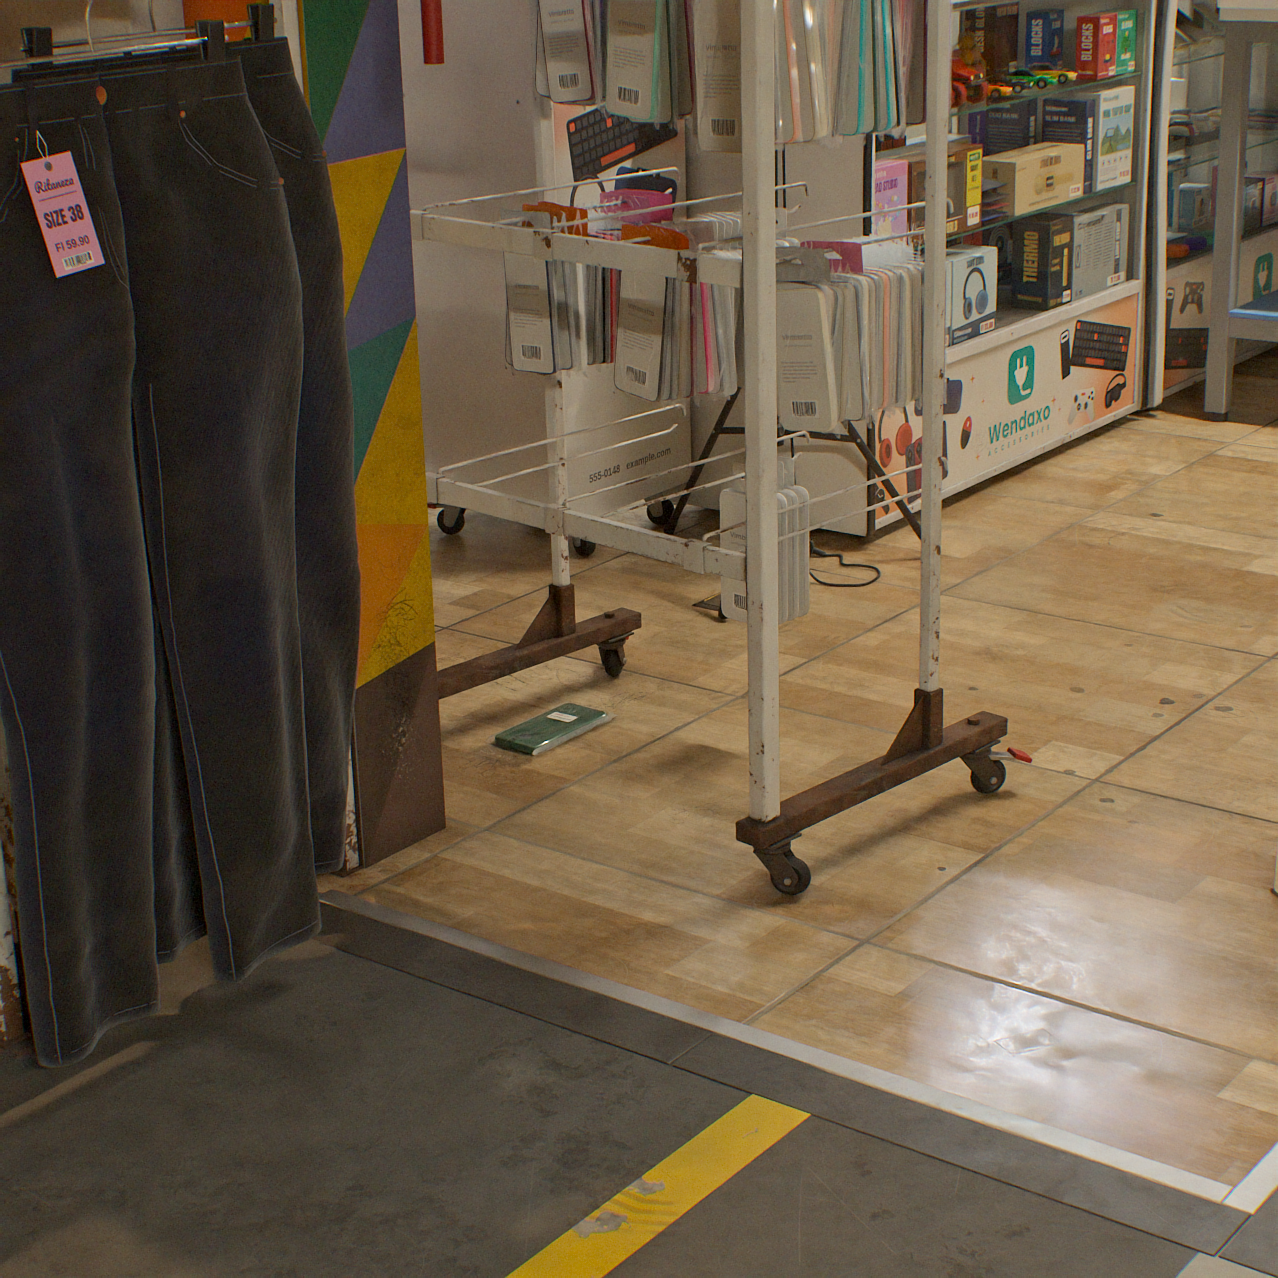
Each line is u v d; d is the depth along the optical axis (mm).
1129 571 3989
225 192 2344
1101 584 3928
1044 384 4593
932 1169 2265
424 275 4089
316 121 2651
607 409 4081
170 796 2578
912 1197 2220
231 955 2549
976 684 3500
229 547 2428
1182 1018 2531
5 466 2180
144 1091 2444
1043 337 4554
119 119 2246
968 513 4339
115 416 2276
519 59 3833
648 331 2968
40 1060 2396
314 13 2620
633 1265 2129
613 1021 2553
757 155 2535
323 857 2788
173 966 2708
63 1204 2249
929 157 2767
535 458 4052
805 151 3992
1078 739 3285
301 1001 2619
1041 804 3077
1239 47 4665
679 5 2840
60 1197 2260
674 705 3451
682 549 2780
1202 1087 2395
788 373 2823
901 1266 2117
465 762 3265
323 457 2639
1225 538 4151
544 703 3473
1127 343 4851
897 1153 2293
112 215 2238
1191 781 3136
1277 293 4983
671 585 3984
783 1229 2176
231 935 2541
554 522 2924
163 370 2317
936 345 2833
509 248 2858
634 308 2976
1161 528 4217
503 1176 2273
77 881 2352
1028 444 4584
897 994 2598
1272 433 4818
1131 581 3938
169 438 2350
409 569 2910
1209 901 2795
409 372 2847
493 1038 2528
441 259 4055
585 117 3893
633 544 2837
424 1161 2302
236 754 2505
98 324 2241
